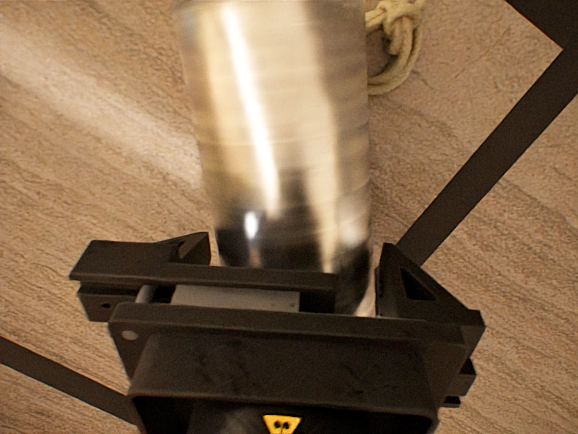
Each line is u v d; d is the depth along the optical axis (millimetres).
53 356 280
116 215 241
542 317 262
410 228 241
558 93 212
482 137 221
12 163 230
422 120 218
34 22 204
